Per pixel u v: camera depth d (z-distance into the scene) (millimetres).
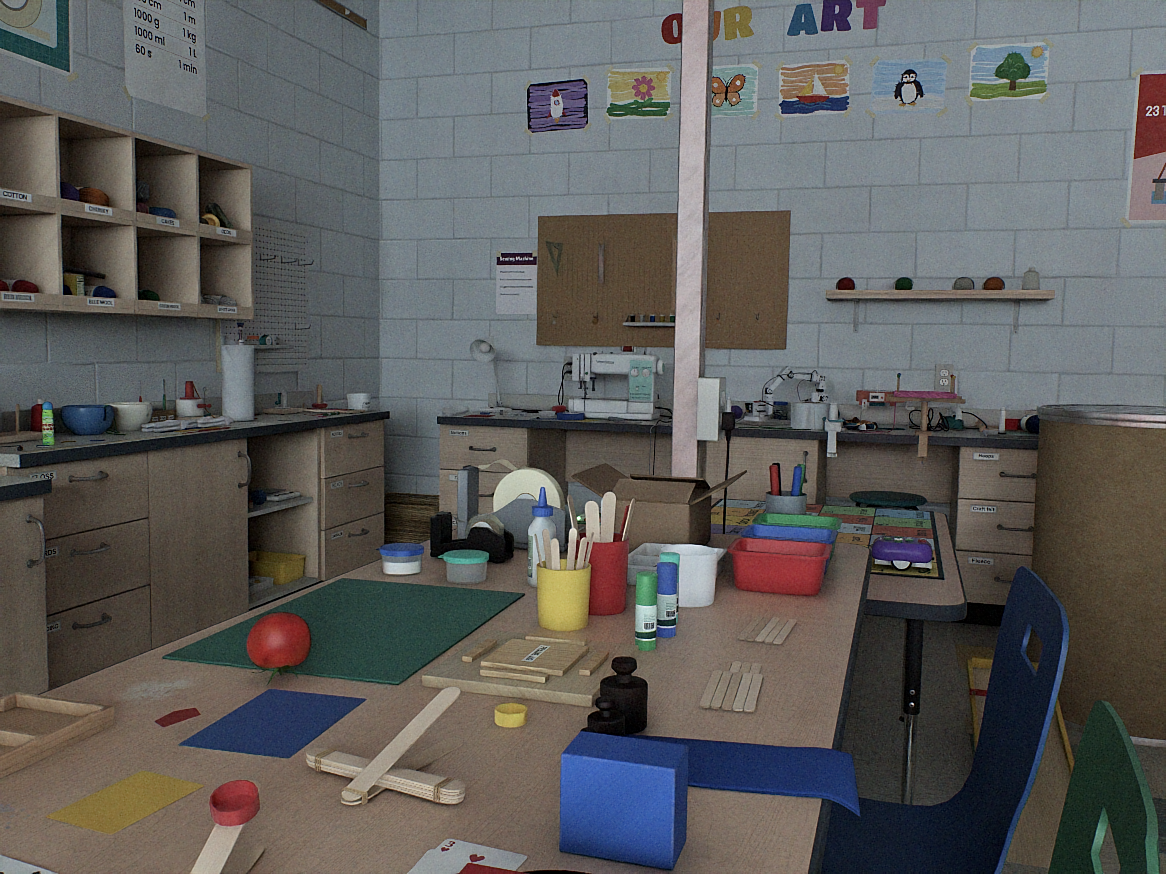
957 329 4470
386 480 5360
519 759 863
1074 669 2924
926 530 2664
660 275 4815
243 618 1285
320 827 737
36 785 798
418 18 5113
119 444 3000
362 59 5033
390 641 1186
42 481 2485
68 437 3134
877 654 3621
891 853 1374
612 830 693
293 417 4090
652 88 4786
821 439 4071
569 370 4954
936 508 4552
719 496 4236
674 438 1952
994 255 4403
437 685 1036
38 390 3236
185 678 1055
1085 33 4236
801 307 4661
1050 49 4279
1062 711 2961
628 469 4890
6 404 3123
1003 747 1308
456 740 898
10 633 2444
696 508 1716
